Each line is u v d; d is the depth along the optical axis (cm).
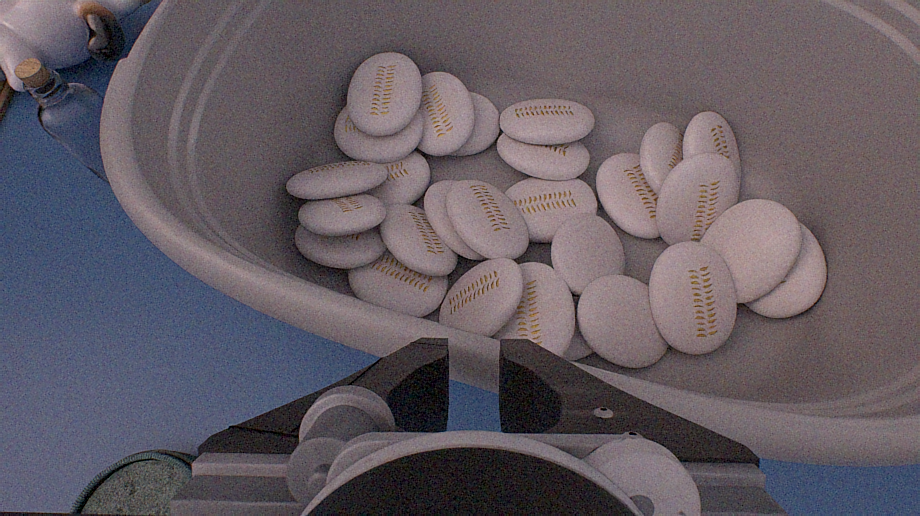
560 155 35.8
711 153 31.6
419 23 36.5
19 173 41.0
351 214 31.0
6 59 39.6
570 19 33.8
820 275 29.6
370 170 33.9
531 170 35.5
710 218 32.9
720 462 9.6
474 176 38.1
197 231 21.7
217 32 27.9
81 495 28.3
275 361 33.5
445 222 33.4
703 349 30.3
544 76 37.9
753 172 35.9
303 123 35.4
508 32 35.9
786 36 29.9
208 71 27.6
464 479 5.9
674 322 30.1
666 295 30.1
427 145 36.9
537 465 6.4
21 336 35.2
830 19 28.1
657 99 36.5
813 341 28.7
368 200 32.7
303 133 35.6
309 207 32.6
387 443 7.7
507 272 30.0
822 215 31.7
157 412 32.6
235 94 29.3
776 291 30.6
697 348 30.3
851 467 29.1
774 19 29.6
